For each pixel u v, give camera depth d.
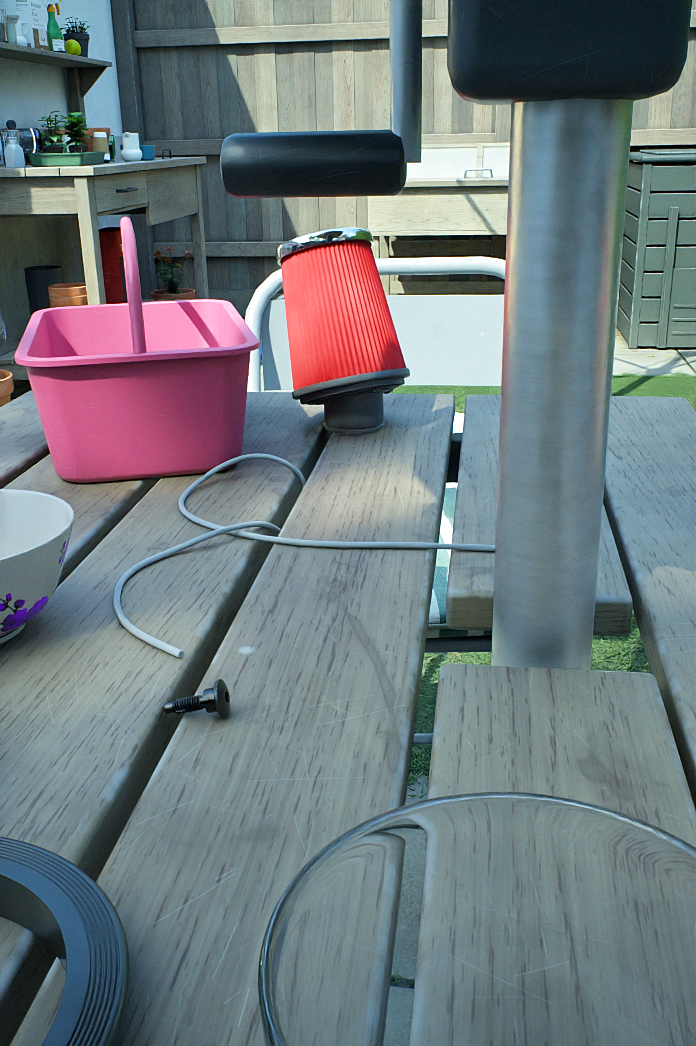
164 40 5.101
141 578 0.506
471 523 0.567
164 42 5.104
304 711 0.386
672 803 0.328
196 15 5.077
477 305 1.325
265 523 0.568
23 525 0.480
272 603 0.475
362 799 0.334
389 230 4.643
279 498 0.615
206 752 0.361
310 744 0.365
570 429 0.392
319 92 5.130
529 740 0.364
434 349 1.353
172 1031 0.249
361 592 0.485
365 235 0.725
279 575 0.506
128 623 0.451
